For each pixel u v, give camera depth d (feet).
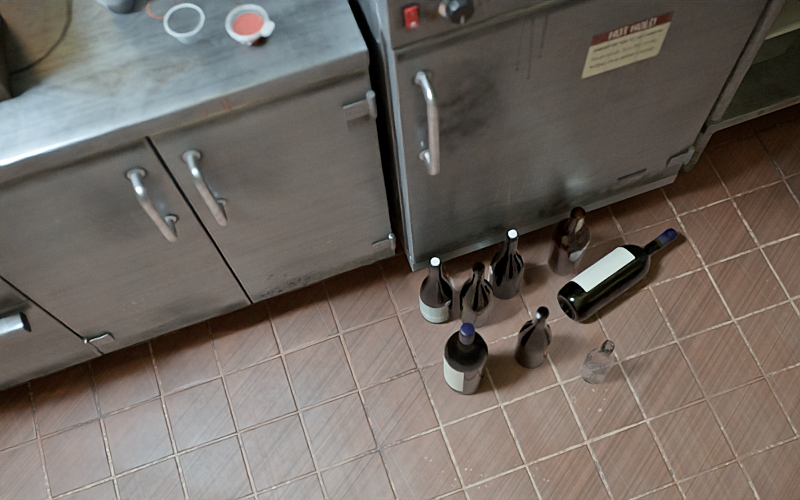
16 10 4.110
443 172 5.002
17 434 6.332
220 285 5.644
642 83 4.867
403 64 3.915
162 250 4.957
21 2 4.129
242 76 3.902
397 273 6.712
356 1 4.286
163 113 3.850
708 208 6.818
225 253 5.273
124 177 4.180
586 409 6.224
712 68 5.000
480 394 6.302
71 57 3.985
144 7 4.083
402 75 3.991
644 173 6.075
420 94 4.181
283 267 5.732
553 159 5.360
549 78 4.465
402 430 6.219
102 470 6.199
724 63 4.996
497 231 6.110
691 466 6.032
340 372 6.414
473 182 5.258
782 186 6.868
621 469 6.044
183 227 4.807
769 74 6.354
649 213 6.823
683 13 4.354
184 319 5.932
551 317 6.514
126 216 4.500
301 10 4.035
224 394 6.384
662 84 4.962
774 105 6.257
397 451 6.162
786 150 6.993
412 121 4.382
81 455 6.249
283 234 5.309
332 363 6.444
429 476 6.081
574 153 5.388
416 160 4.764
